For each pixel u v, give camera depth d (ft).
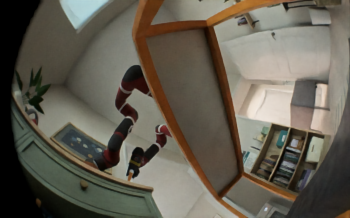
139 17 0.562
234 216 5.992
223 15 1.144
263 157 4.905
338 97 2.338
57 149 0.395
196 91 1.598
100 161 1.291
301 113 5.013
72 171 0.456
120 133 1.793
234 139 2.283
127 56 5.456
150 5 0.458
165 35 1.168
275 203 3.066
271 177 3.670
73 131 1.786
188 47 1.401
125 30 4.901
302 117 5.136
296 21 3.340
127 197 0.860
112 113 5.368
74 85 3.393
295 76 5.821
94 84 4.364
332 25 1.768
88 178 0.605
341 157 0.381
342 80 1.891
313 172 2.575
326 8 1.637
